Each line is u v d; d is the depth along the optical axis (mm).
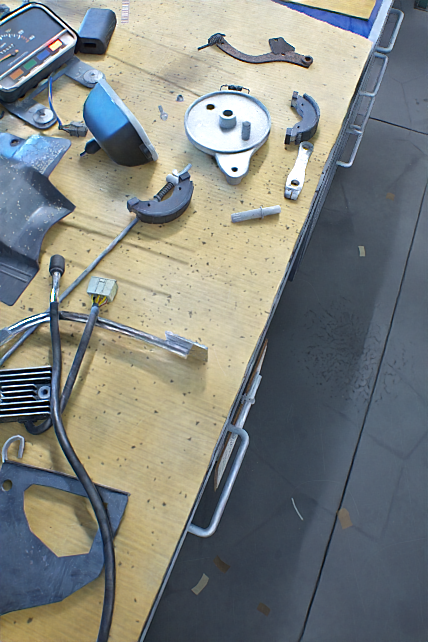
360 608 1086
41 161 636
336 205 1589
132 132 635
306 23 857
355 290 1450
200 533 605
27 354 577
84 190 686
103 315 600
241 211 669
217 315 600
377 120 1769
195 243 646
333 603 1091
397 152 1694
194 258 636
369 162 1672
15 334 567
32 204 639
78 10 876
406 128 1749
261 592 1102
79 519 497
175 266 631
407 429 1268
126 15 867
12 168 629
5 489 510
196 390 558
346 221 1561
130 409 548
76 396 555
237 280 622
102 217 665
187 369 569
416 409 1291
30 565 467
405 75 1876
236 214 653
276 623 1074
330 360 1353
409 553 1136
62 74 785
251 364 587
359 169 1658
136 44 829
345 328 1396
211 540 1152
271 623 1074
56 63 758
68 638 449
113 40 835
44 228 630
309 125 717
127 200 678
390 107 1794
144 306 605
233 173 662
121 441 533
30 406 538
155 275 625
